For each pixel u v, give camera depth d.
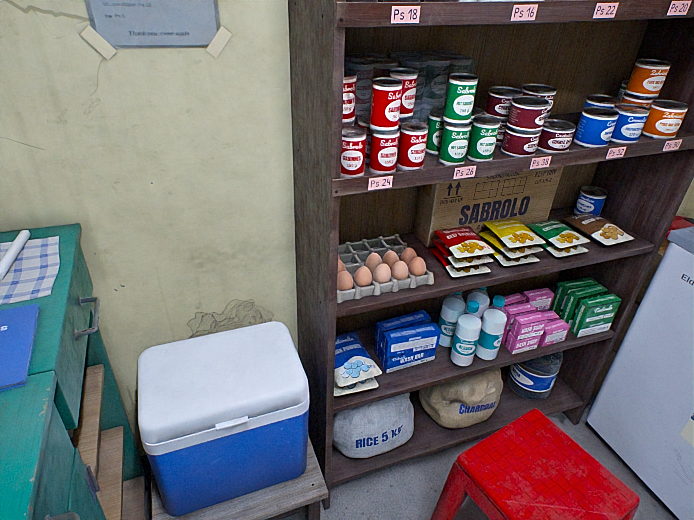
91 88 0.934
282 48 1.016
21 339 0.739
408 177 0.951
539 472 1.173
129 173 1.041
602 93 1.379
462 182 1.250
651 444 1.542
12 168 0.960
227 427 1.049
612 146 1.105
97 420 1.095
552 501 1.114
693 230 1.364
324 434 1.325
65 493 0.695
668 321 1.414
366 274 1.117
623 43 1.313
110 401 1.309
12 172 0.964
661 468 1.525
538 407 1.717
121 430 1.355
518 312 1.442
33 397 0.663
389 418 1.452
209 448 1.084
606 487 1.150
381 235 1.368
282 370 1.132
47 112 0.931
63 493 0.687
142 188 1.067
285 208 1.219
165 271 1.194
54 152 0.970
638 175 1.400
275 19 0.983
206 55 0.973
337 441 1.467
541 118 1.024
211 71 0.991
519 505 1.104
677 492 1.488
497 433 1.261
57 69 0.901
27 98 0.908
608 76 1.354
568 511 1.098
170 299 1.242
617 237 1.357
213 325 1.334
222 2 0.935
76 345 0.882
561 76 1.298
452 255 1.209
